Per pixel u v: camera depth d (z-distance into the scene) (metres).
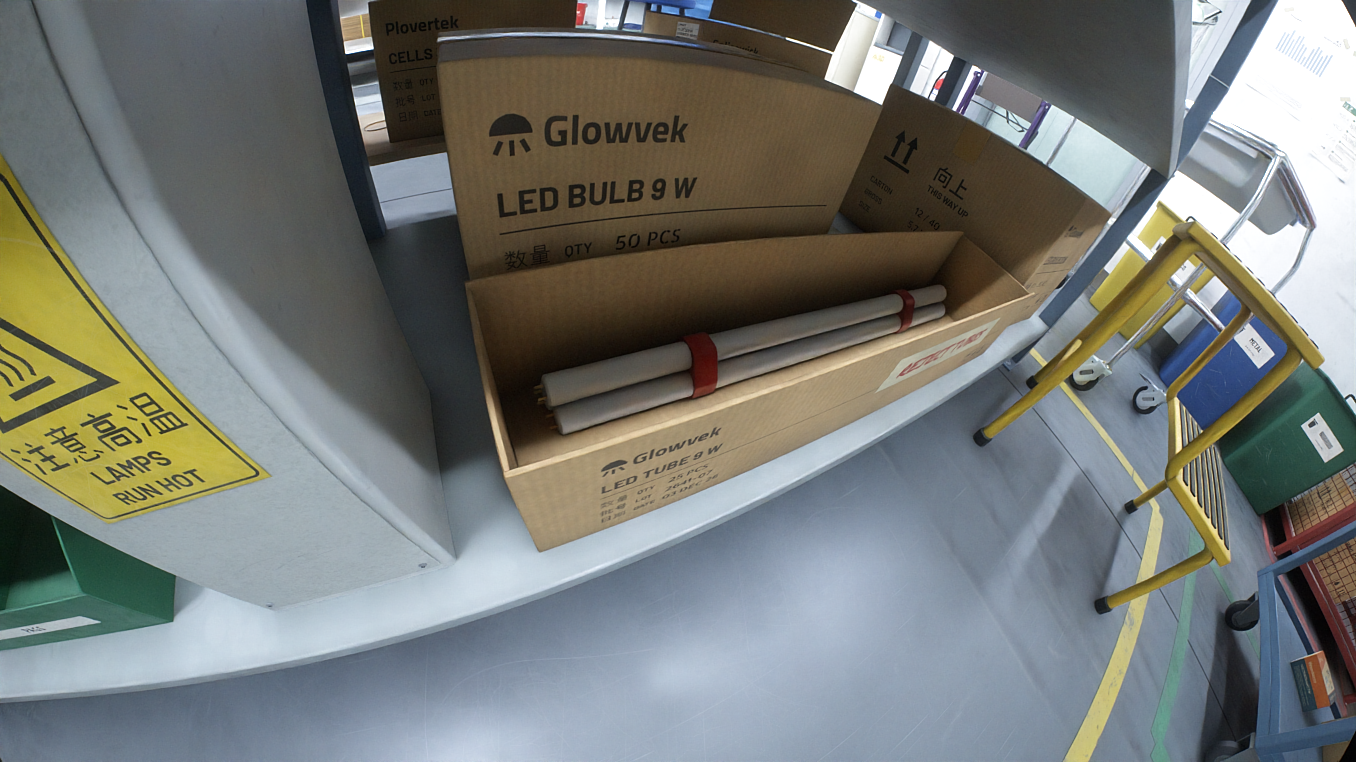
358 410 0.152
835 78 2.161
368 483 0.144
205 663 0.140
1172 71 0.104
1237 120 0.562
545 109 0.223
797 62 0.732
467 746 0.248
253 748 0.175
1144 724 0.255
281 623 0.181
